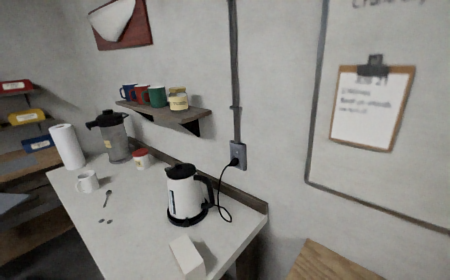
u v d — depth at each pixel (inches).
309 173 25.02
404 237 20.94
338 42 18.41
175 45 34.47
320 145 22.88
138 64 44.81
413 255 20.95
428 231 19.35
